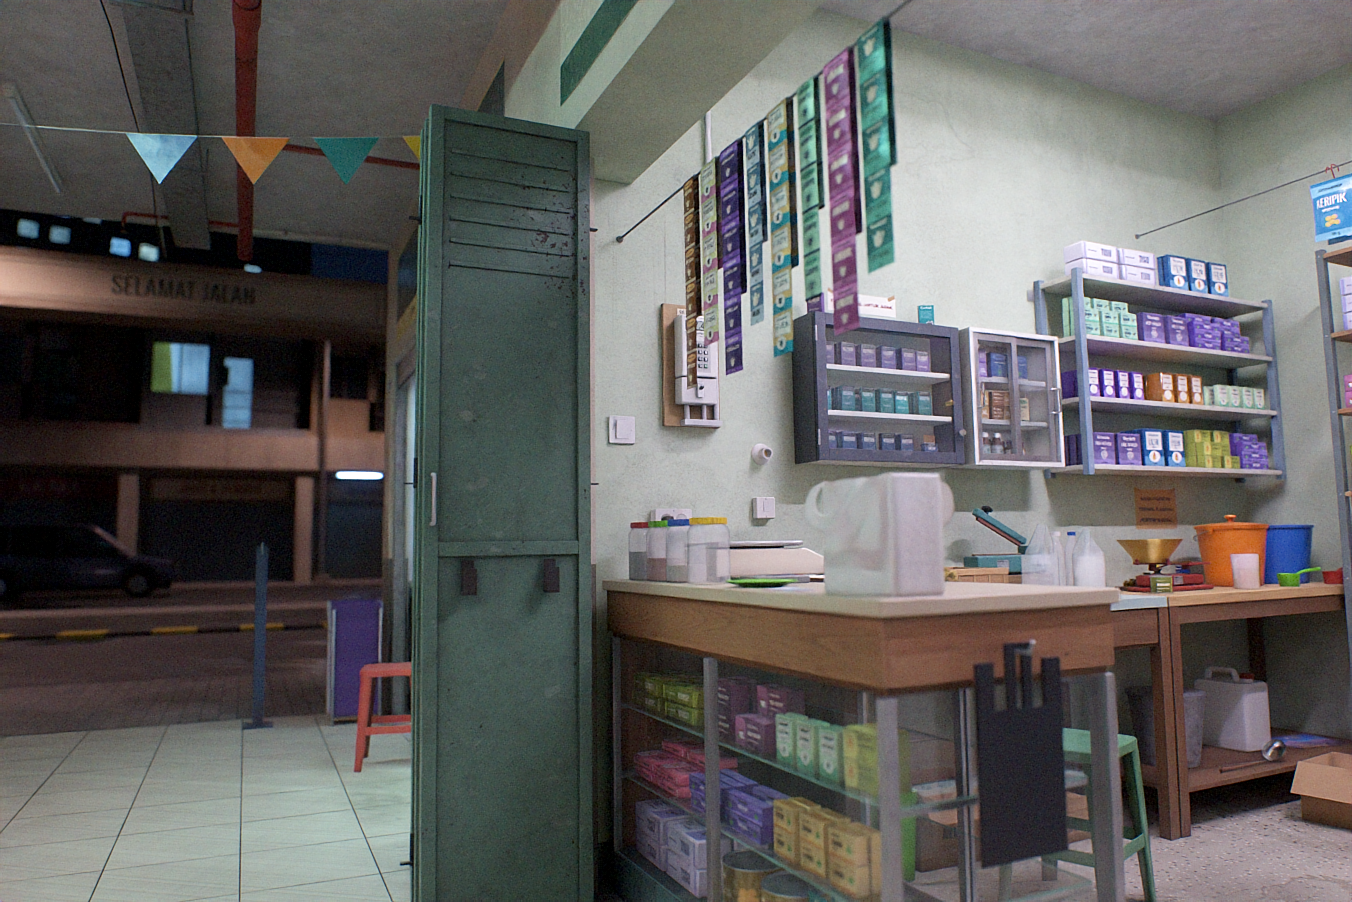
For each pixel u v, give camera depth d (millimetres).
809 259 1952
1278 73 3927
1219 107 4245
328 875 2829
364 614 5411
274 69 3797
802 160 1979
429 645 2237
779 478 3147
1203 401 3926
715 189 2354
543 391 2437
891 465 3288
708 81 2353
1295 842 2956
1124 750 2453
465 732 2264
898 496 1649
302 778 4056
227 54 3670
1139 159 4120
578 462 2447
